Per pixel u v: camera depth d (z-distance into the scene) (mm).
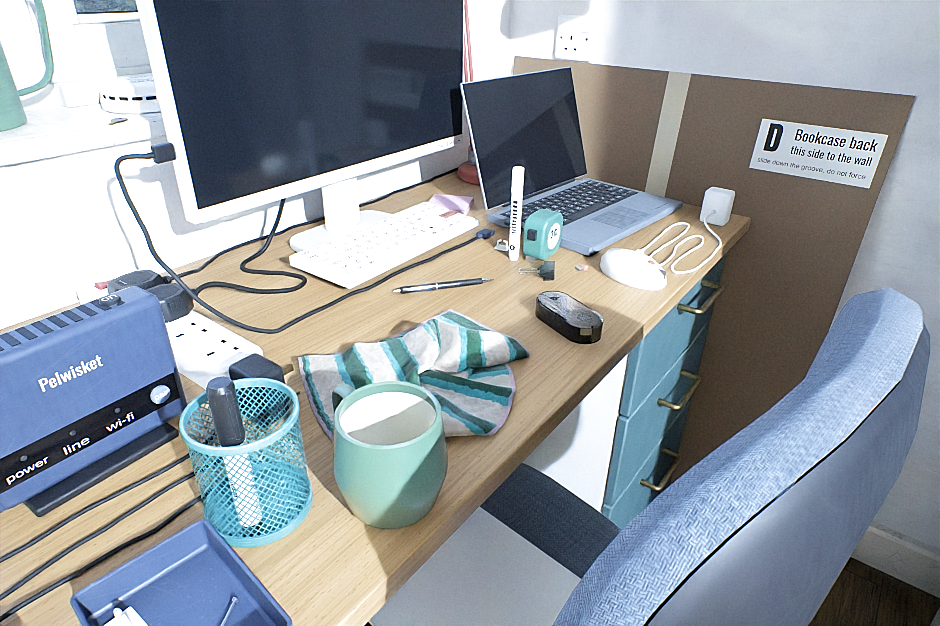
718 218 1039
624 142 1281
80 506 482
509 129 1062
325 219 951
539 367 662
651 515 257
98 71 881
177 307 678
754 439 268
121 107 806
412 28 906
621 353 709
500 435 563
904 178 1026
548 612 690
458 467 526
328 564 438
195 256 914
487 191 1033
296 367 655
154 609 403
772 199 1142
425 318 752
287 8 733
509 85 1055
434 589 713
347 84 841
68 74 852
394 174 1208
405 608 691
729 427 1325
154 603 406
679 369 1096
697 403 1353
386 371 630
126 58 918
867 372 303
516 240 889
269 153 775
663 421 1125
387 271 868
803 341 1182
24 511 477
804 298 1158
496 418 581
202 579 423
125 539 455
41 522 468
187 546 435
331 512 480
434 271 870
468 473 520
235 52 697
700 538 241
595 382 665
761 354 1237
